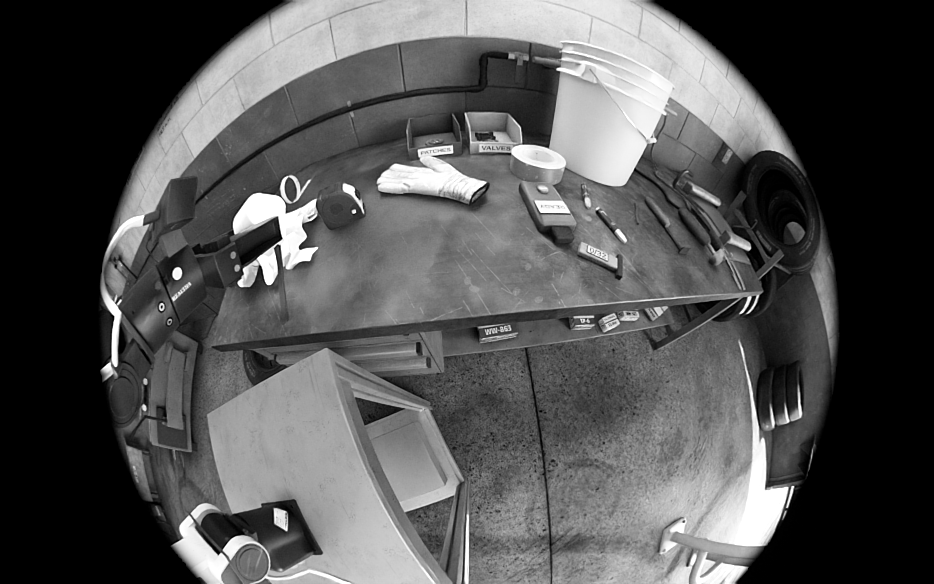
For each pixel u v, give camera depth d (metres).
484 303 0.325
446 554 0.285
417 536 0.215
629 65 0.149
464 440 1.010
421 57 0.345
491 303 0.325
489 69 0.407
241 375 1.094
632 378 1.106
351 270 0.353
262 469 0.195
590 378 1.118
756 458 0.614
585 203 0.417
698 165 0.577
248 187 0.559
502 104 0.536
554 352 1.181
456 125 0.483
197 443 0.788
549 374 1.134
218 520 0.061
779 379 0.604
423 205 0.415
